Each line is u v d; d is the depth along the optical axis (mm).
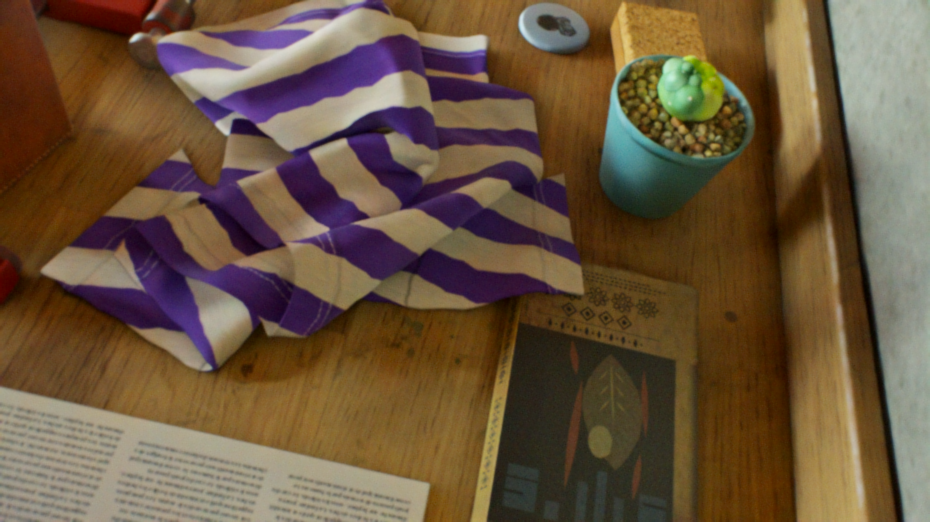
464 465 405
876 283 440
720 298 497
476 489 399
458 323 453
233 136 486
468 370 437
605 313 456
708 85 457
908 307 405
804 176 517
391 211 471
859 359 413
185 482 374
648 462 407
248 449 388
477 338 450
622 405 423
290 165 474
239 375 412
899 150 451
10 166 444
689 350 451
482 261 476
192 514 366
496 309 463
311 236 453
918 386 381
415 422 414
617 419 418
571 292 458
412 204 494
